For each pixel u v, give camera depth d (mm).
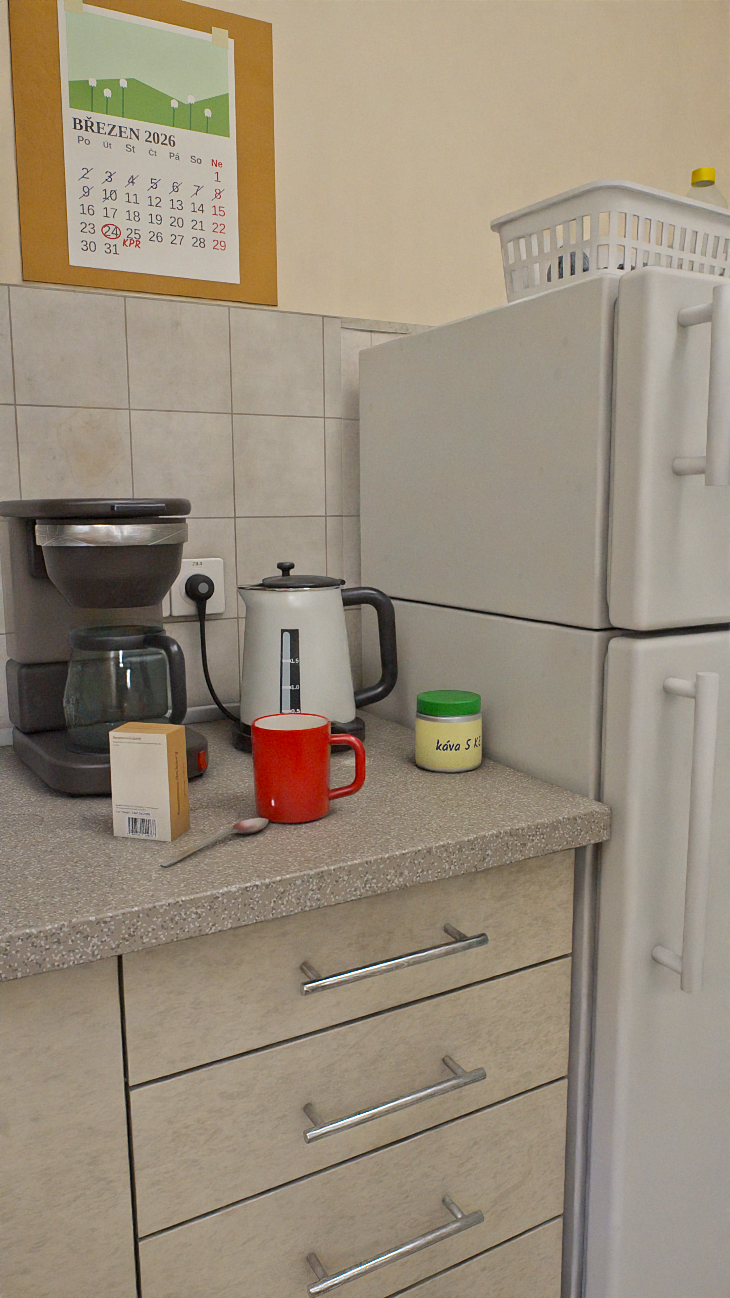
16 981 736
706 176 1317
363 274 1433
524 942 995
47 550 1009
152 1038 800
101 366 1251
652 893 1000
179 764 890
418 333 1253
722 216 1126
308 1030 876
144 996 791
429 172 1464
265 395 1369
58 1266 785
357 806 980
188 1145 830
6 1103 745
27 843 877
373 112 1405
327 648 1191
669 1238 1096
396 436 1324
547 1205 1067
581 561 1007
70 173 1206
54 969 709
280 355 1372
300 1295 912
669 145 1694
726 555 987
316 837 888
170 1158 823
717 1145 1116
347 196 1403
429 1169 972
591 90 1594
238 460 1362
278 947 849
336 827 916
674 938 1027
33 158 1184
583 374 980
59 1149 772
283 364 1376
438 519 1247
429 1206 979
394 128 1425
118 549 986
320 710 1187
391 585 1371
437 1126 975
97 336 1243
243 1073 848
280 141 1341
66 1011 760
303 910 809
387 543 1371
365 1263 897
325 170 1380
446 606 1268
